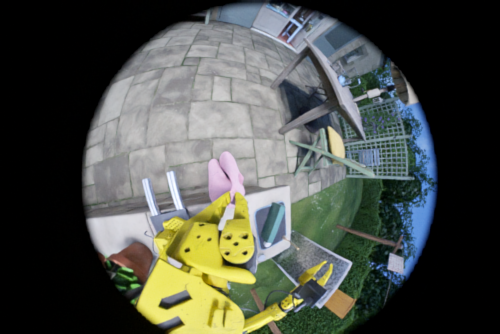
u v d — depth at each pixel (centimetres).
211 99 67.4
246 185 83.5
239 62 72.7
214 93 67.3
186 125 60.9
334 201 186.1
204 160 70.9
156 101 42.6
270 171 99.1
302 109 116.4
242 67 75.3
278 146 102.5
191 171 66.2
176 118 55.5
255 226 36.0
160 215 18.8
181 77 48.2
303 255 78.1
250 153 88.3
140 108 35.4
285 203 42.3
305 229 135.2
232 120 78.3
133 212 16.5
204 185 71.9
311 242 87.5
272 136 98.4
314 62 38.6
